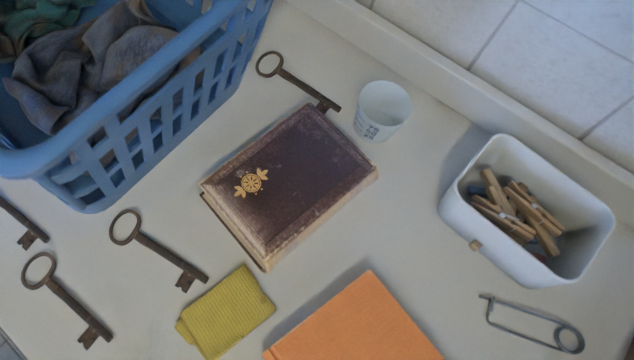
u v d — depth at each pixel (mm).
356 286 552
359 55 736
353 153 619
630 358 529
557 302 569
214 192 600
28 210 637
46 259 607
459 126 678
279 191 598
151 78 421
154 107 507
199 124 676
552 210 600
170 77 679
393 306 541
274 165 614
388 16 709
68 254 610
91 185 530
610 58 527
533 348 547
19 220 622
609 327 555
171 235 618
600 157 587
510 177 620
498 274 586
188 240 614
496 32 607
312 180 604
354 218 622
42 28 733
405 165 653
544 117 636
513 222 570
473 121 676
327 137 630
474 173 642
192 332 553
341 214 625
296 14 774
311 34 756
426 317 566
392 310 540
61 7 738
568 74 574
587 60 547
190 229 621
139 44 672
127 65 654
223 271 596
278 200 593
